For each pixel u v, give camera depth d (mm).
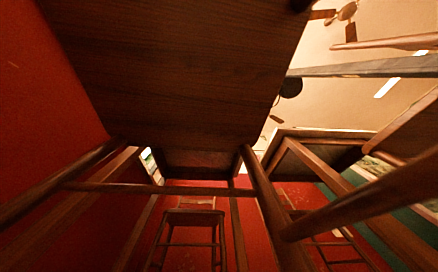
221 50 192
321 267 875
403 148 353
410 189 58
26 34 283
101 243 530
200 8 162
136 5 159
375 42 359
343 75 332
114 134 306
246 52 194
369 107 2728
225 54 196
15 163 280
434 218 714
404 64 222
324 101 2620
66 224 240
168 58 199
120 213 635
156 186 198
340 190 358
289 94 738
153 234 994
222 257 564
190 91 235
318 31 1851
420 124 295
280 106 2689
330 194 1329
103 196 523
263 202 186
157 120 279
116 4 158
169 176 843
